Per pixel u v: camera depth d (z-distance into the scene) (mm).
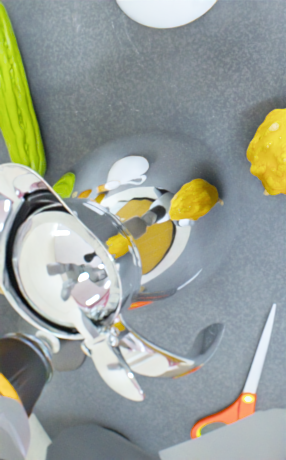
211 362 355
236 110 364
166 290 236
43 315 189
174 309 362
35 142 361
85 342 180
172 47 374
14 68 366
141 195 237
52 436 371
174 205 250
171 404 357
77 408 368
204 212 273
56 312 182
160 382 360
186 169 285
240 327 354
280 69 362
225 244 302
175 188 261
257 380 345
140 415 360
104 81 380
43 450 361
